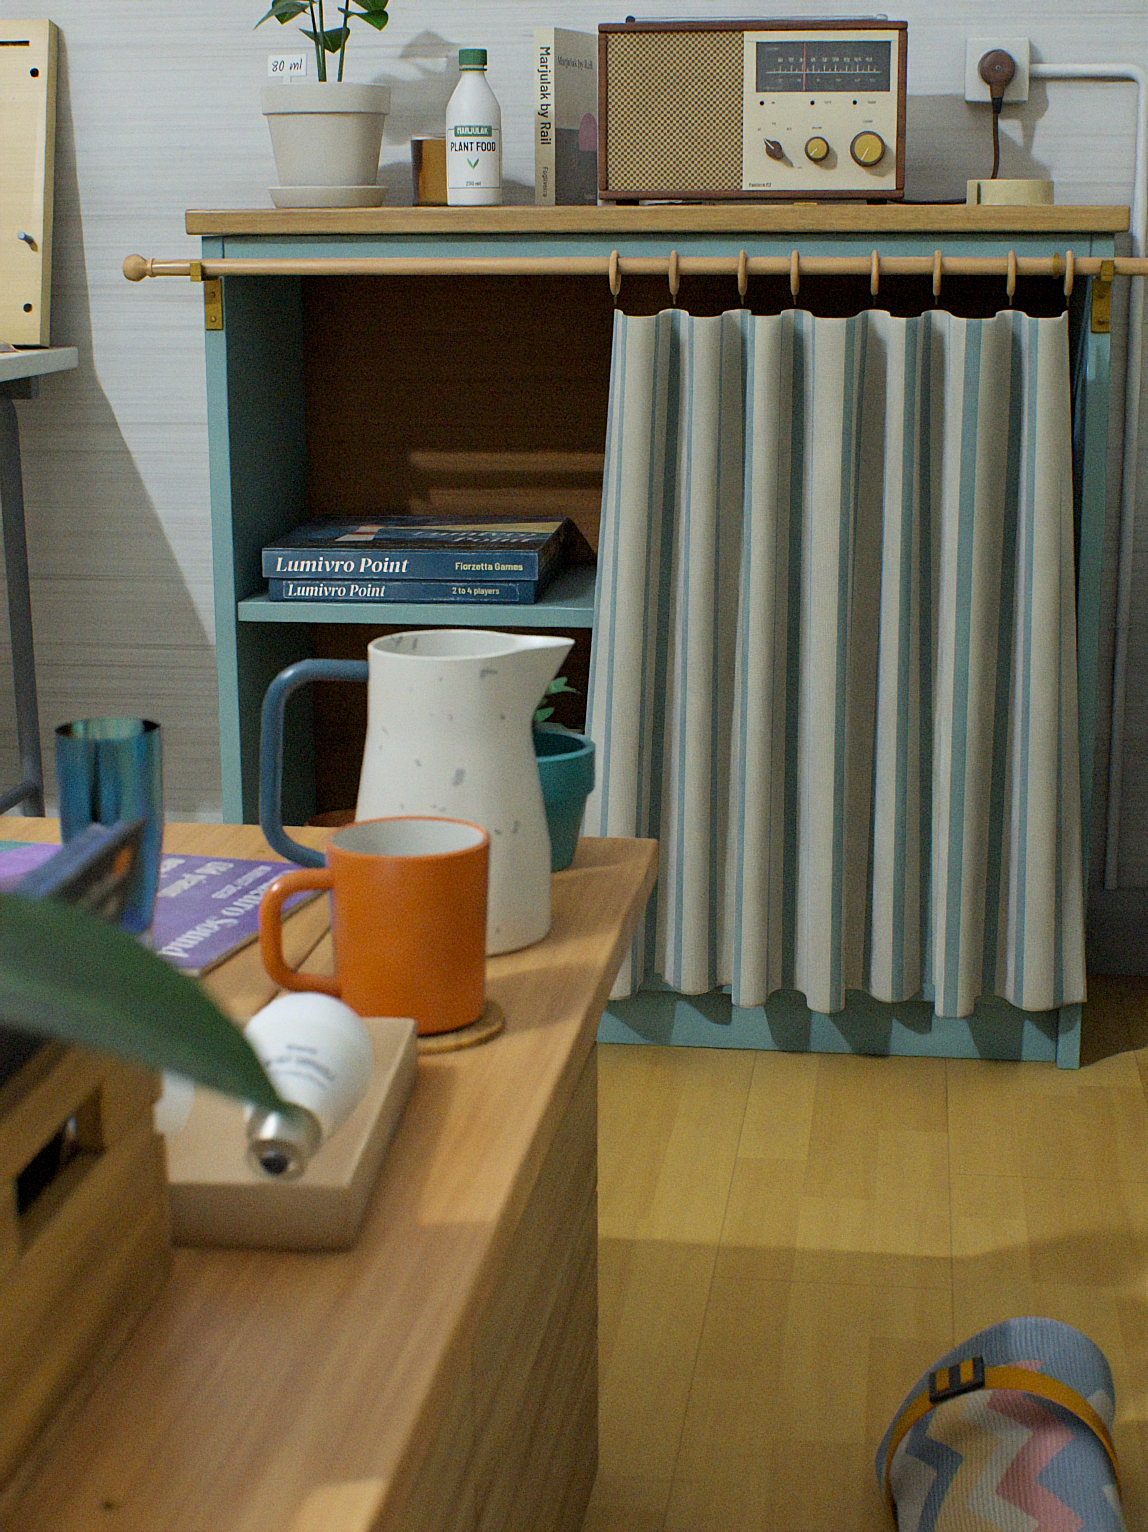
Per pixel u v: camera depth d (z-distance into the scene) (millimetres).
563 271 2241
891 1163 2162
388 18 2401
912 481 2214
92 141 2656
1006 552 2262
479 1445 1174
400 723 1289
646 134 2328
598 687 2341
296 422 2628
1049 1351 1545
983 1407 1505
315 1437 792
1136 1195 2086
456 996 1165
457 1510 1116
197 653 2772
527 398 2626
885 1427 1689
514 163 2597
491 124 2324
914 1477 1475
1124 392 2560
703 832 2351
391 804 1296
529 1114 1078
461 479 2656
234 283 2374
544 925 1333
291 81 2610
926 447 2243
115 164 2658
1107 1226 2023
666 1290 1909
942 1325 1845
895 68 2292
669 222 2251
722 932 2410
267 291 2495
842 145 2312
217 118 2631
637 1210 2063
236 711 2433
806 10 2518
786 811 2363
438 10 2572
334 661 1310
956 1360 1577
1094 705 2310
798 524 2280
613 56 2314
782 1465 1638
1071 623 2267
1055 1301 1884
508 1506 1266
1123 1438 1670
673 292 2227
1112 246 2212
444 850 1212
